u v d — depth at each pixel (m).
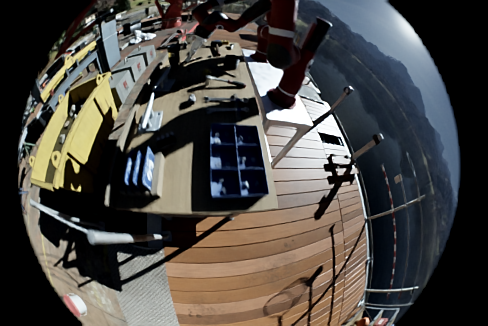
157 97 0.646
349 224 1.467
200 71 0.809
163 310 0.695
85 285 0.420
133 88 1.666
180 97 0.672
